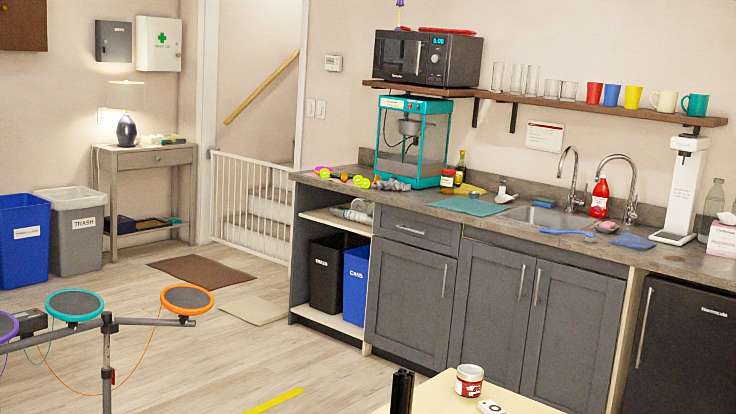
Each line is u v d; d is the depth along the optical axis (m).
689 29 3.169
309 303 4.202
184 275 4.874
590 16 3.435
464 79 3.698
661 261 2.795
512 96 3.483
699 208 3.240
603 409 3.015
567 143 3.590
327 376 3.602
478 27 3.816
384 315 3.711
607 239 3.066
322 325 4.106
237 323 4.161
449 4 3.908
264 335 4.027
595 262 2.974
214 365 3.626
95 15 4.848
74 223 4.626
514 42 3.698
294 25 5.909
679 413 2.818
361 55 4.333
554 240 3.032
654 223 3.358
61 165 4.872
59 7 4.645
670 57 3.233
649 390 2.881
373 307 3.741
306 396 3.388
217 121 5.479
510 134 3.780
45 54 4.635
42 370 3.439
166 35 5.162
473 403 1.922
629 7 3.317
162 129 5.450
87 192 4.898
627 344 3.016
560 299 3.081
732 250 2.907
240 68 5.552
